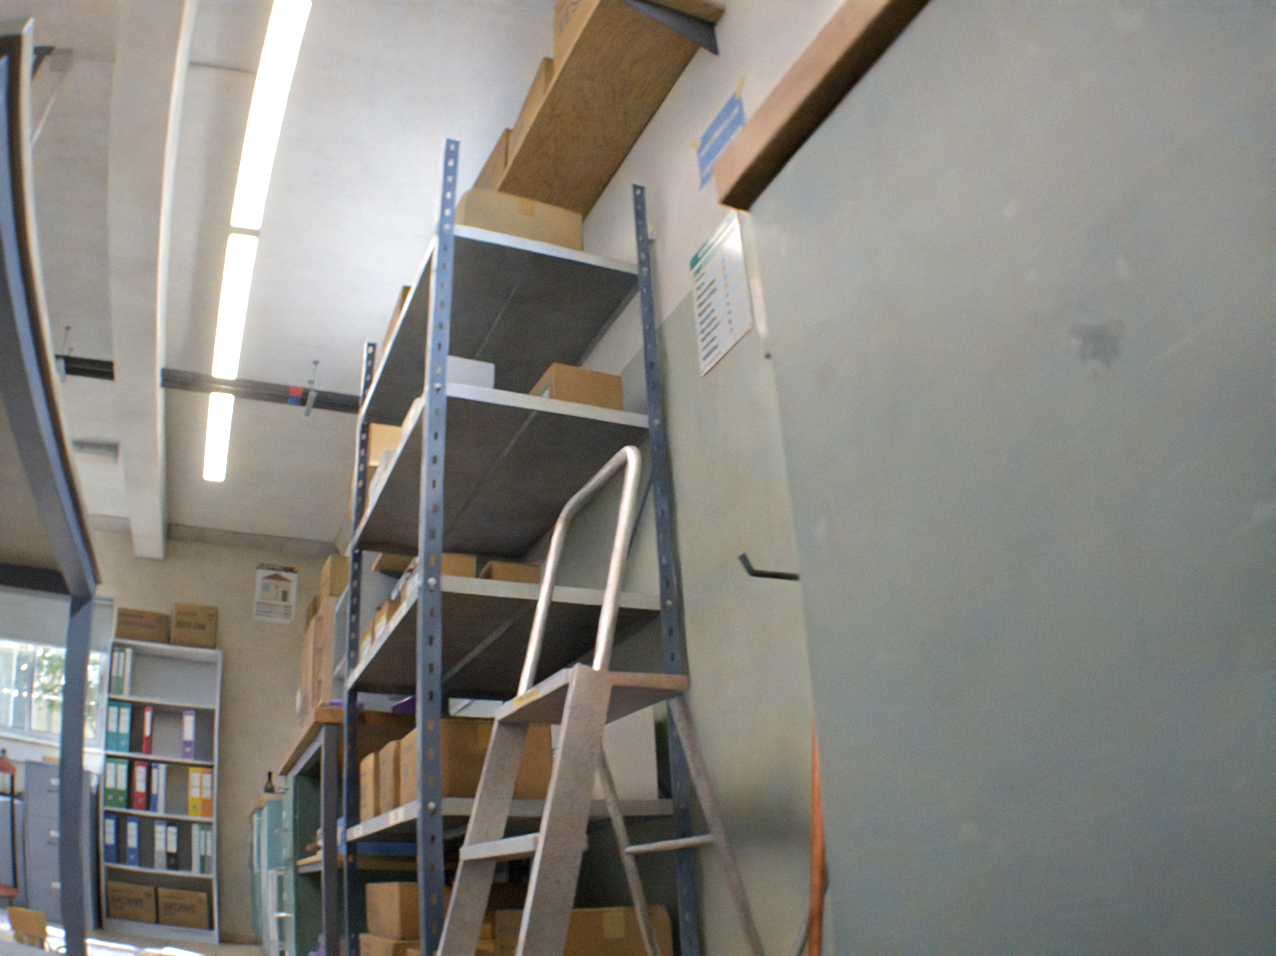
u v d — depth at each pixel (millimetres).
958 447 457
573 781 1251
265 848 4671
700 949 1707
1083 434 383
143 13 2213
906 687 471
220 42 2667
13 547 1271
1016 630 407
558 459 2250
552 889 1174
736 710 1712
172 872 5234
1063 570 386
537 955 1126
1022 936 370
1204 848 293
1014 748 397
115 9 2406
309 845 2832
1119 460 363
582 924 1657
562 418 2064
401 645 2179
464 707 3349
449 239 2020
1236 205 307
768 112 629
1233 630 301
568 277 2260
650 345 2186
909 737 463
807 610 560
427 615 1697
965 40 468
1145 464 350
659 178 2313
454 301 2318
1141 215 357
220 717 6051
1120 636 352
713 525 1872
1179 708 319
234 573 6458
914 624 472
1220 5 298
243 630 6343
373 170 3358
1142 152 355
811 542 564
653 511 2127
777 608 1632
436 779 1593
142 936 4945
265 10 2581
